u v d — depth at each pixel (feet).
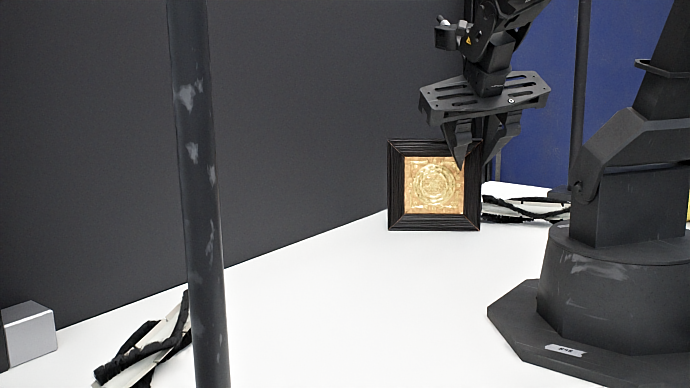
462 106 2.360
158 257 2.120
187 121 0.972
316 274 2.279
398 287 2.147
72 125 1.831
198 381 1.077
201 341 1.054
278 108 2.463
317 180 2.696
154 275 2.116
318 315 1.941
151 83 2.015
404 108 3.134
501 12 2.007
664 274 1.563
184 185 1.000
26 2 1.690
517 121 2.513
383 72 2.962
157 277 2.127
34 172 1.764
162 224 2.115
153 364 1.550
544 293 1.804
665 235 1.724
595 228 1.652
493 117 2.614
